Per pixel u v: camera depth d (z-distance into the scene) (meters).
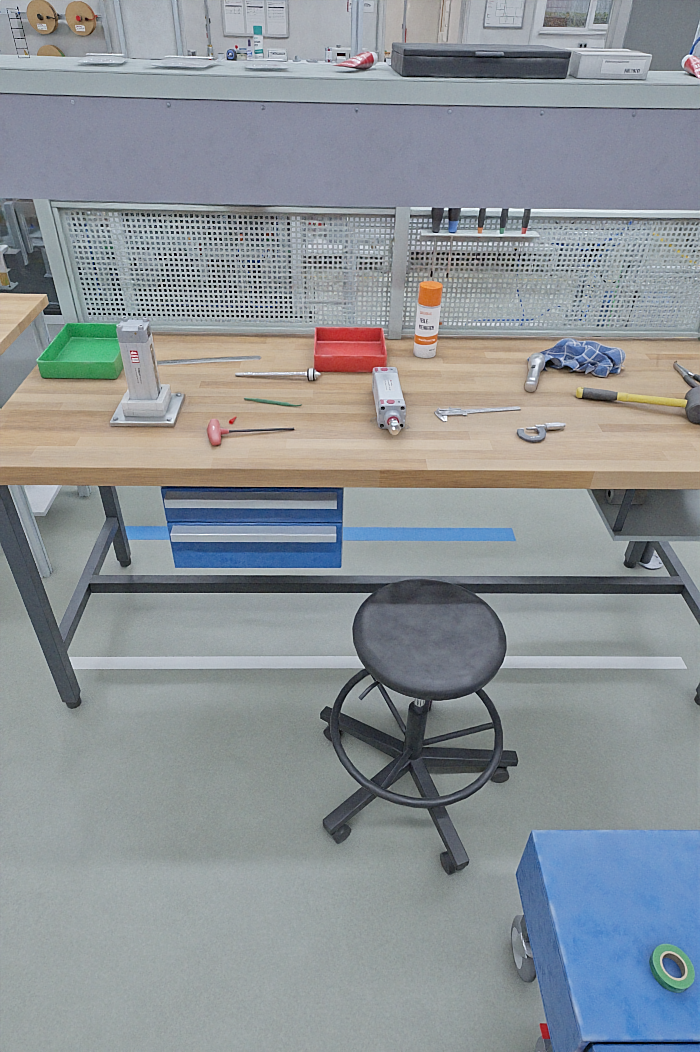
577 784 1.866
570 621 2.356
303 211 1.807
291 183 1.527
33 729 1.969
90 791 1.820
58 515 2.770
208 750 1.924
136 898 1.609
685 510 1.903
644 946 1.119
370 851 1.707
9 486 2.225
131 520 2.754
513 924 1.517
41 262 3.422
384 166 1.509
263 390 1.750
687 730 2.014
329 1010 1.442
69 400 1.684
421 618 1.510
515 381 1.822
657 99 1.439
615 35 7.899
